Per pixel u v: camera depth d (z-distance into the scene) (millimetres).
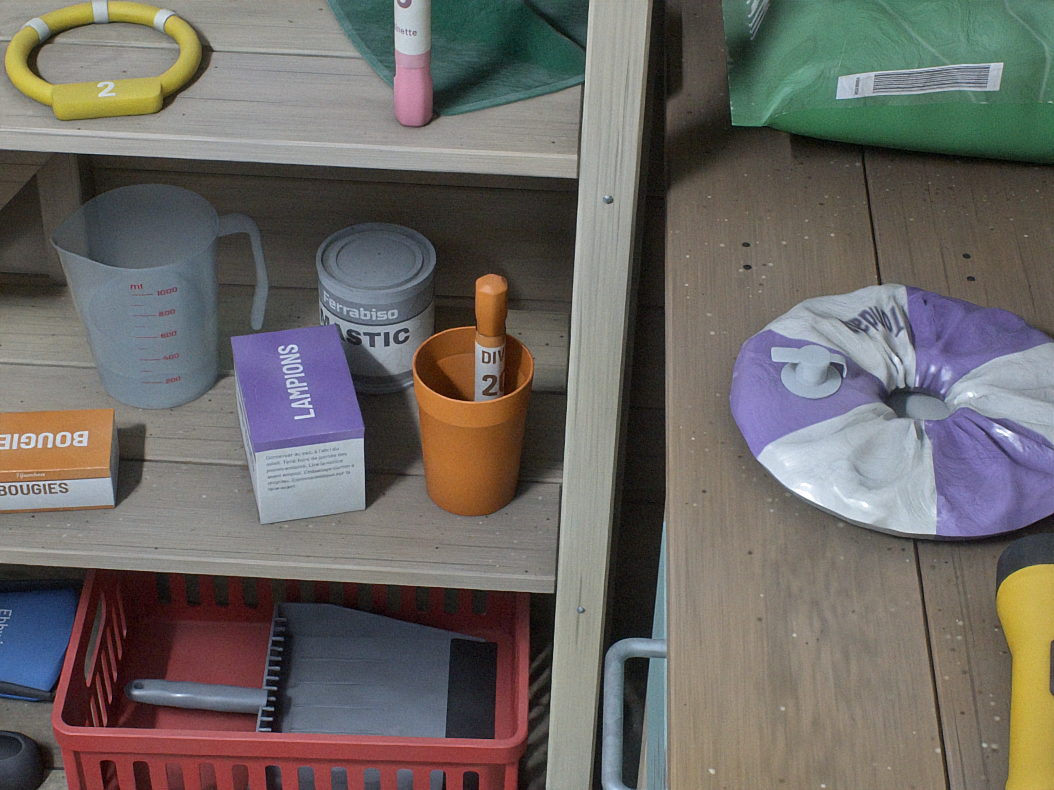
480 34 1419
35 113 1345
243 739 1725
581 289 1388
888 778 993
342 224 1834
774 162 1396
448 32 1425
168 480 1640
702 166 1390
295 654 2016
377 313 1674
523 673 1788
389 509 1620
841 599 1084
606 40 1265
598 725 2137
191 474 1646
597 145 1314
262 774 1764
